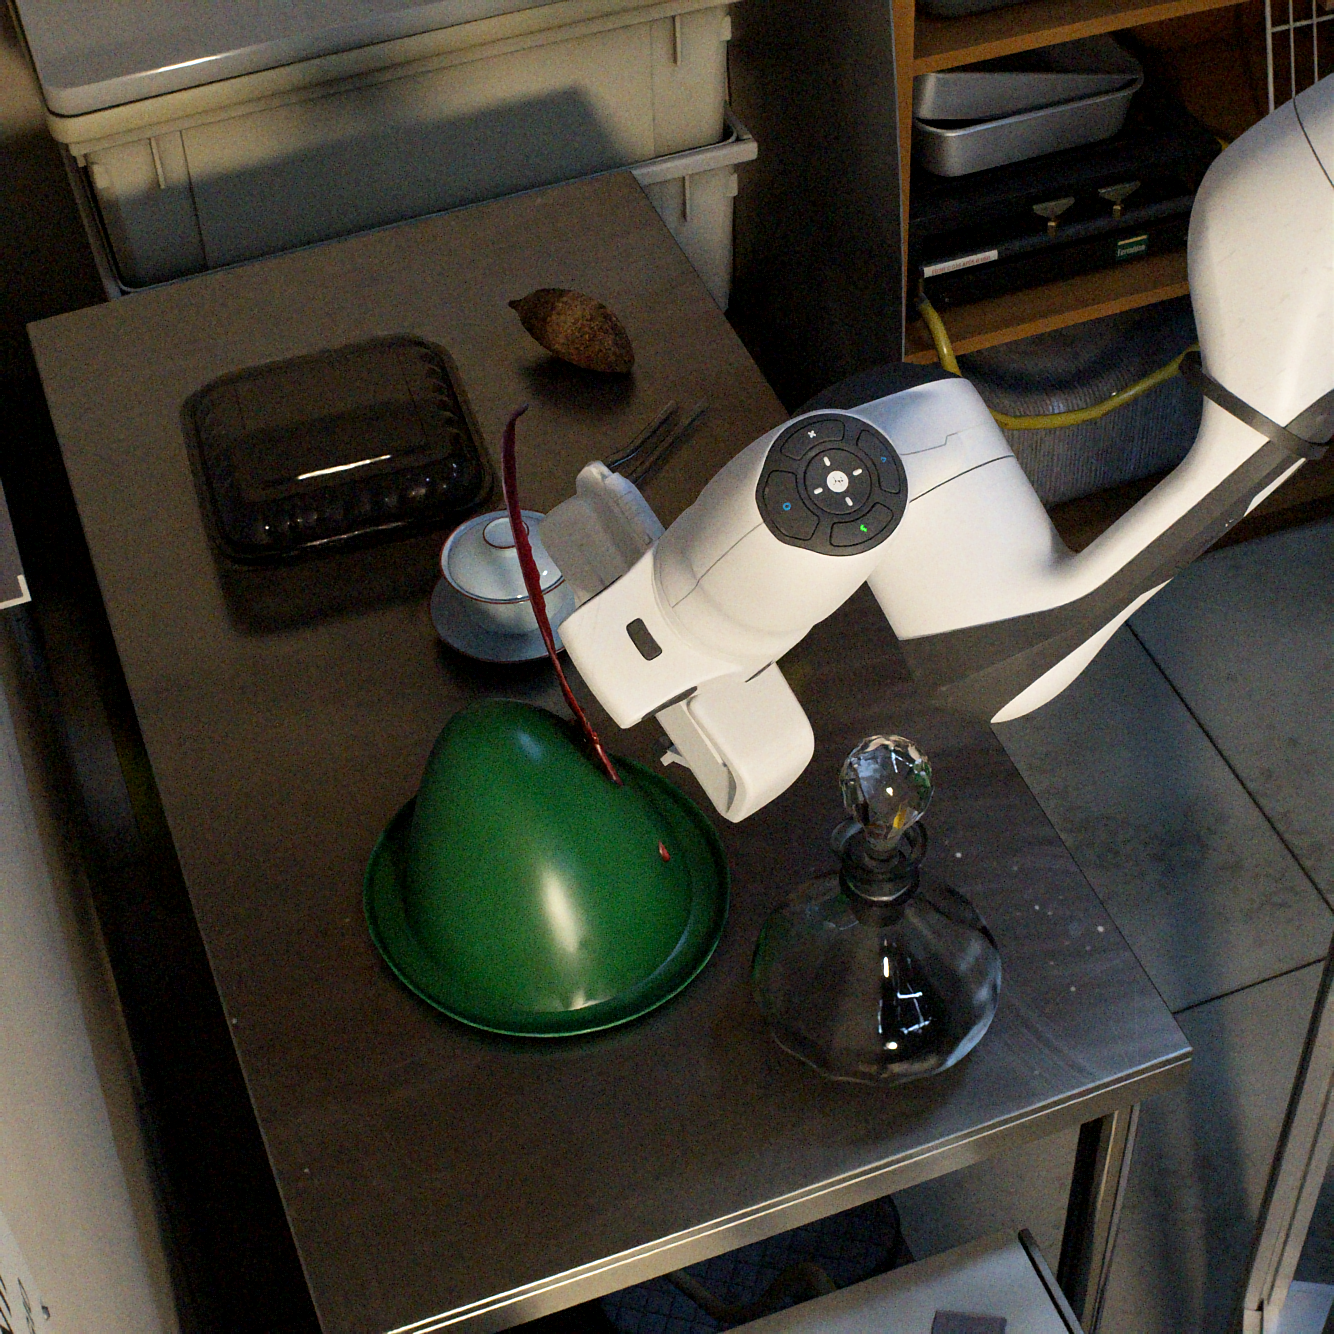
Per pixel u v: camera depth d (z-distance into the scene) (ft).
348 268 6.747
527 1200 4.605
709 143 8.274
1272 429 3.558
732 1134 4.694
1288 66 10.035
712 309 6.546
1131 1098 4.830
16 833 4.993
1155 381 9.097
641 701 3.933
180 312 6.637
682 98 8.093
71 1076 4.480
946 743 5.396
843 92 8.160
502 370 6.394
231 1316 7.878
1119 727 9.584
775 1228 4.659
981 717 3.864
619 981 4.913
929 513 3.789
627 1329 7.090
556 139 8.015
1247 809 9.256
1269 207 3.458
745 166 9.559
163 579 5.874
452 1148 4.694
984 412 3.884
